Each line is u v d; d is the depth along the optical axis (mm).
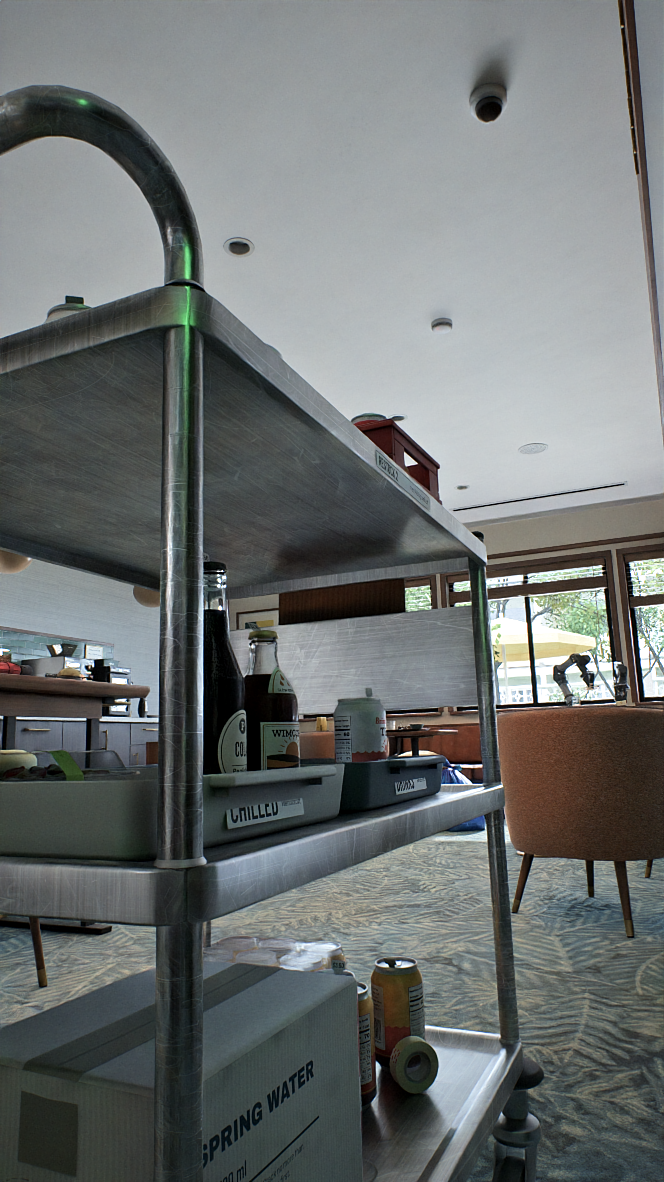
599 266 3522
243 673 1302
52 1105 478
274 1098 531
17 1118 489
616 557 6957
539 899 3165
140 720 6017
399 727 6720
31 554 1002
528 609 7324
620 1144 1238
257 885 460
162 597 445
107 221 3118
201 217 3113
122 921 412
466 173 2918
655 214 2506
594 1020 1788
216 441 698
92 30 2288
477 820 5696
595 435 5496
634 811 2585
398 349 4209
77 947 2622
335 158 2823
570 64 2457
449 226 3217
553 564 7200
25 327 3871
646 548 6862
